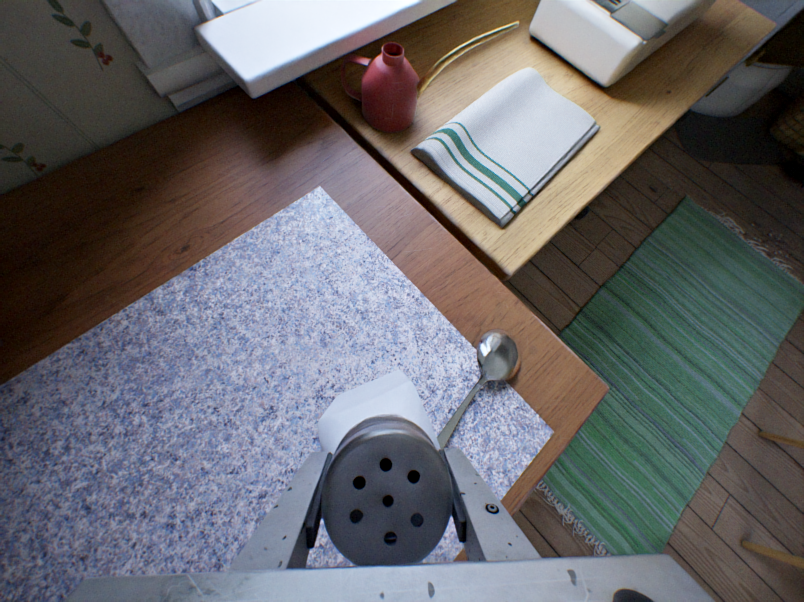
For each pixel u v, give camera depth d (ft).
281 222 1.075
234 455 0.824
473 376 0.954
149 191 1.072
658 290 3.982
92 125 1.100
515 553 0.219
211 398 0.866
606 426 3.336
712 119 5.250
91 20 0.916
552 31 1.500
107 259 0.977
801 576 3.033
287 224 1.074
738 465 3.340
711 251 4.279
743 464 3.349
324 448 0.375
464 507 0.272
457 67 1.489
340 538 0.269
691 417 3.456
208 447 0.825
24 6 0.818
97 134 1.130
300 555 0.243
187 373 0.882
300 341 0.942
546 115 1.386
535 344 1.012
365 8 1.152
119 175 1.083
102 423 0.821
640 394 3.492
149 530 0.754
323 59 1.100
